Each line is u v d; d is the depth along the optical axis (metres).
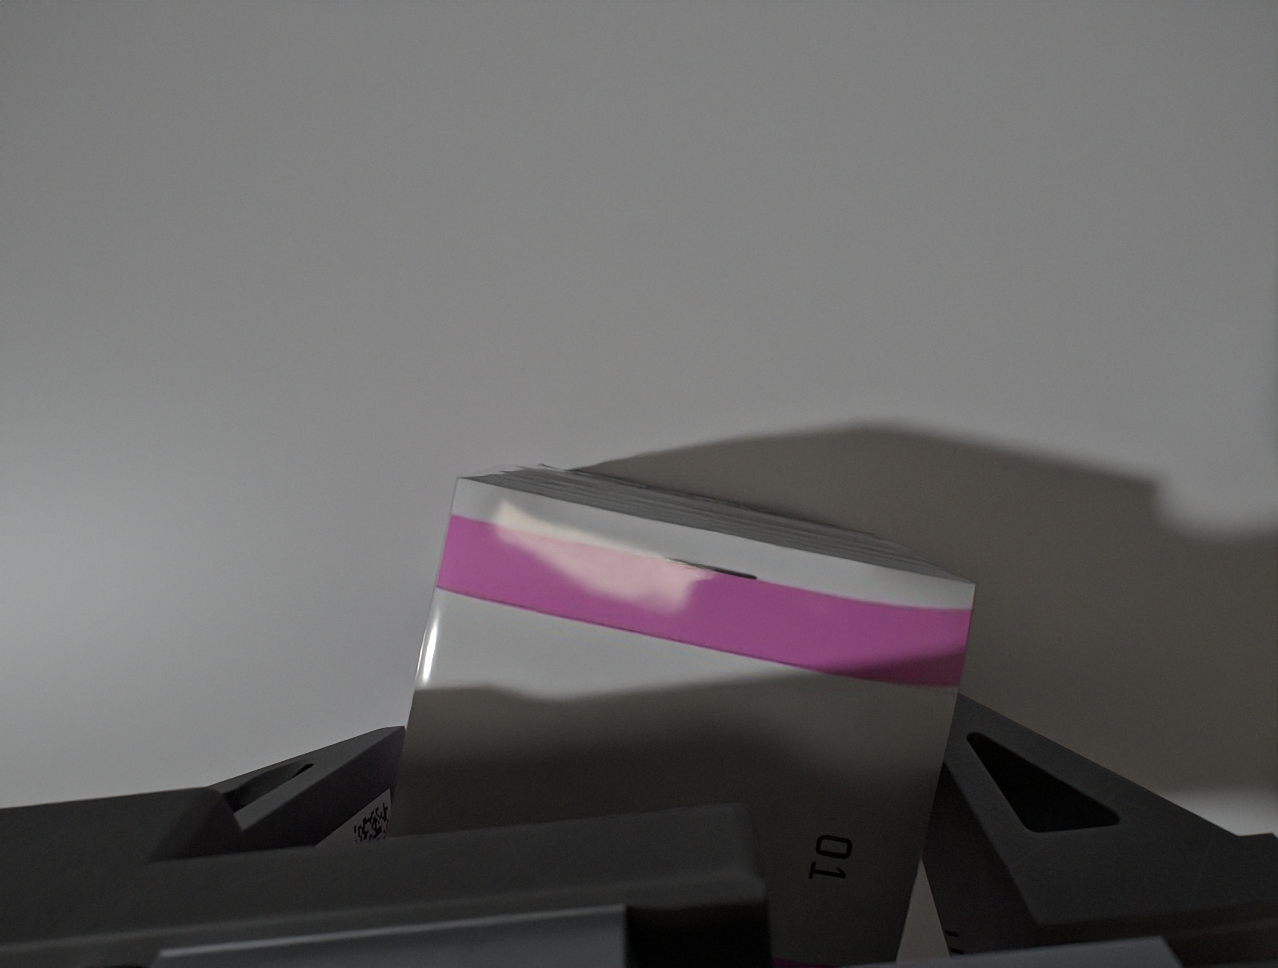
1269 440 0.159
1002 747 0.093
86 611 0.171
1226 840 0.076
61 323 0.166
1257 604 0.161
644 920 0.055
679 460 0.163
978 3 0.154
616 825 0.058
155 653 0.171
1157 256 0.156
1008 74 0.155
